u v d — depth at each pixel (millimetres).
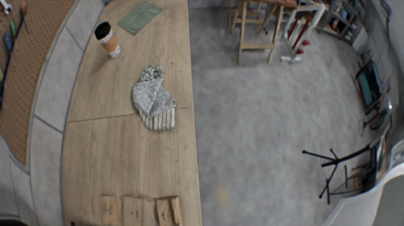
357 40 1667
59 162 432
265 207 1133
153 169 446
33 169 235
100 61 624
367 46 1494
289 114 1440
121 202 405
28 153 219
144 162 454
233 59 1707
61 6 377
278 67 1663
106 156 460
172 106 485
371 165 347
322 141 1303
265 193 1179
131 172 442
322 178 1156
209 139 1383
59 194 379
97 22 764
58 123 459
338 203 971
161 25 683
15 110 127
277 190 1178
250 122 1427
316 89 1546
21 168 130
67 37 500
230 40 1823
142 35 664
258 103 1497
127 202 387
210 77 1622
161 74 572
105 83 573
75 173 431
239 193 1197
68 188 405
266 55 1731
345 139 1272
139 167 448
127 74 582
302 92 1533
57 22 379
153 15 719
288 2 987
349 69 1703
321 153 1257
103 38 504
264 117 1440
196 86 1587
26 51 180
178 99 531
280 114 1444
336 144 1268
